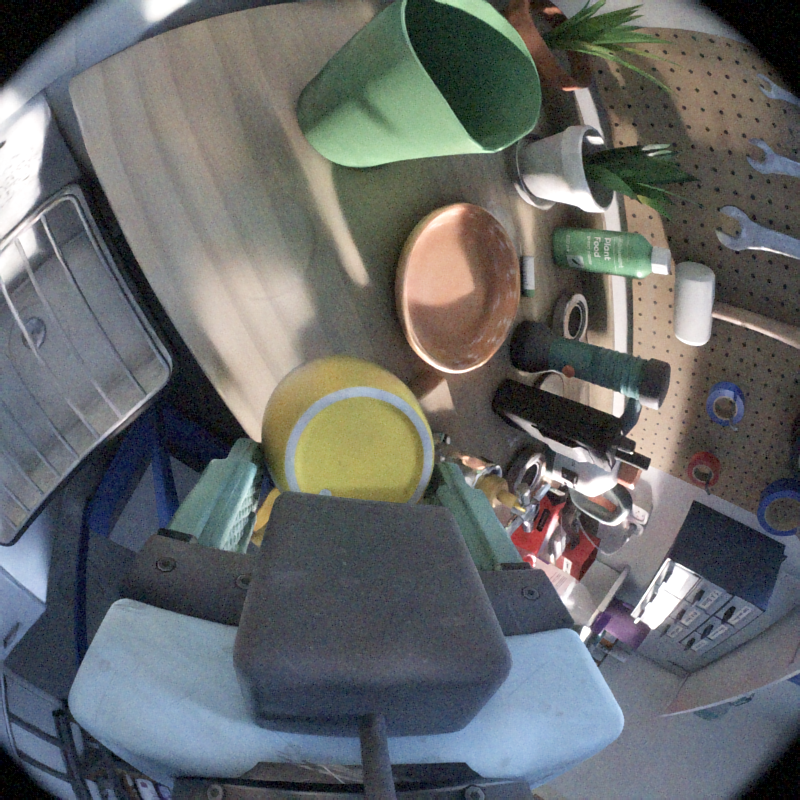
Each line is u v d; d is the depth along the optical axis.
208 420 1.059
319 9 0.146
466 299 0.337
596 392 0.610
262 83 0.164
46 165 0.160
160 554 0.061
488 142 0.158
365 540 0.050
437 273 0.306
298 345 0.262
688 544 0.489
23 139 0.090
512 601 0.069
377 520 0.055
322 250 0.247
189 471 0.825
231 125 0.168
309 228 0.234
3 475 0.352
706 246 0.288
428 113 0.129
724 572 0.410
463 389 0.392
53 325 0.416
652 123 0.235
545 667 0.051
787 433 0.293
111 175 0.135
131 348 0.534
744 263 0.253
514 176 0.328
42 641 0.723
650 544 0.728
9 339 0.355
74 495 0.806
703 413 0.426
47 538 0.472
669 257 0.309
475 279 0.336
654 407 0.303
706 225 0.271
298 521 0.051
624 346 0.516
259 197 0.204
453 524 0.058
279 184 0.208
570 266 0.417
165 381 0.409
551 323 0.467
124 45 0.090
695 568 0.449
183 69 0.125
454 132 0.133
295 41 0.156
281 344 0.253
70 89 0.076
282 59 0.160
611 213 0.388
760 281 0.245
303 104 0.177
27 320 0.373
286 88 0.175
